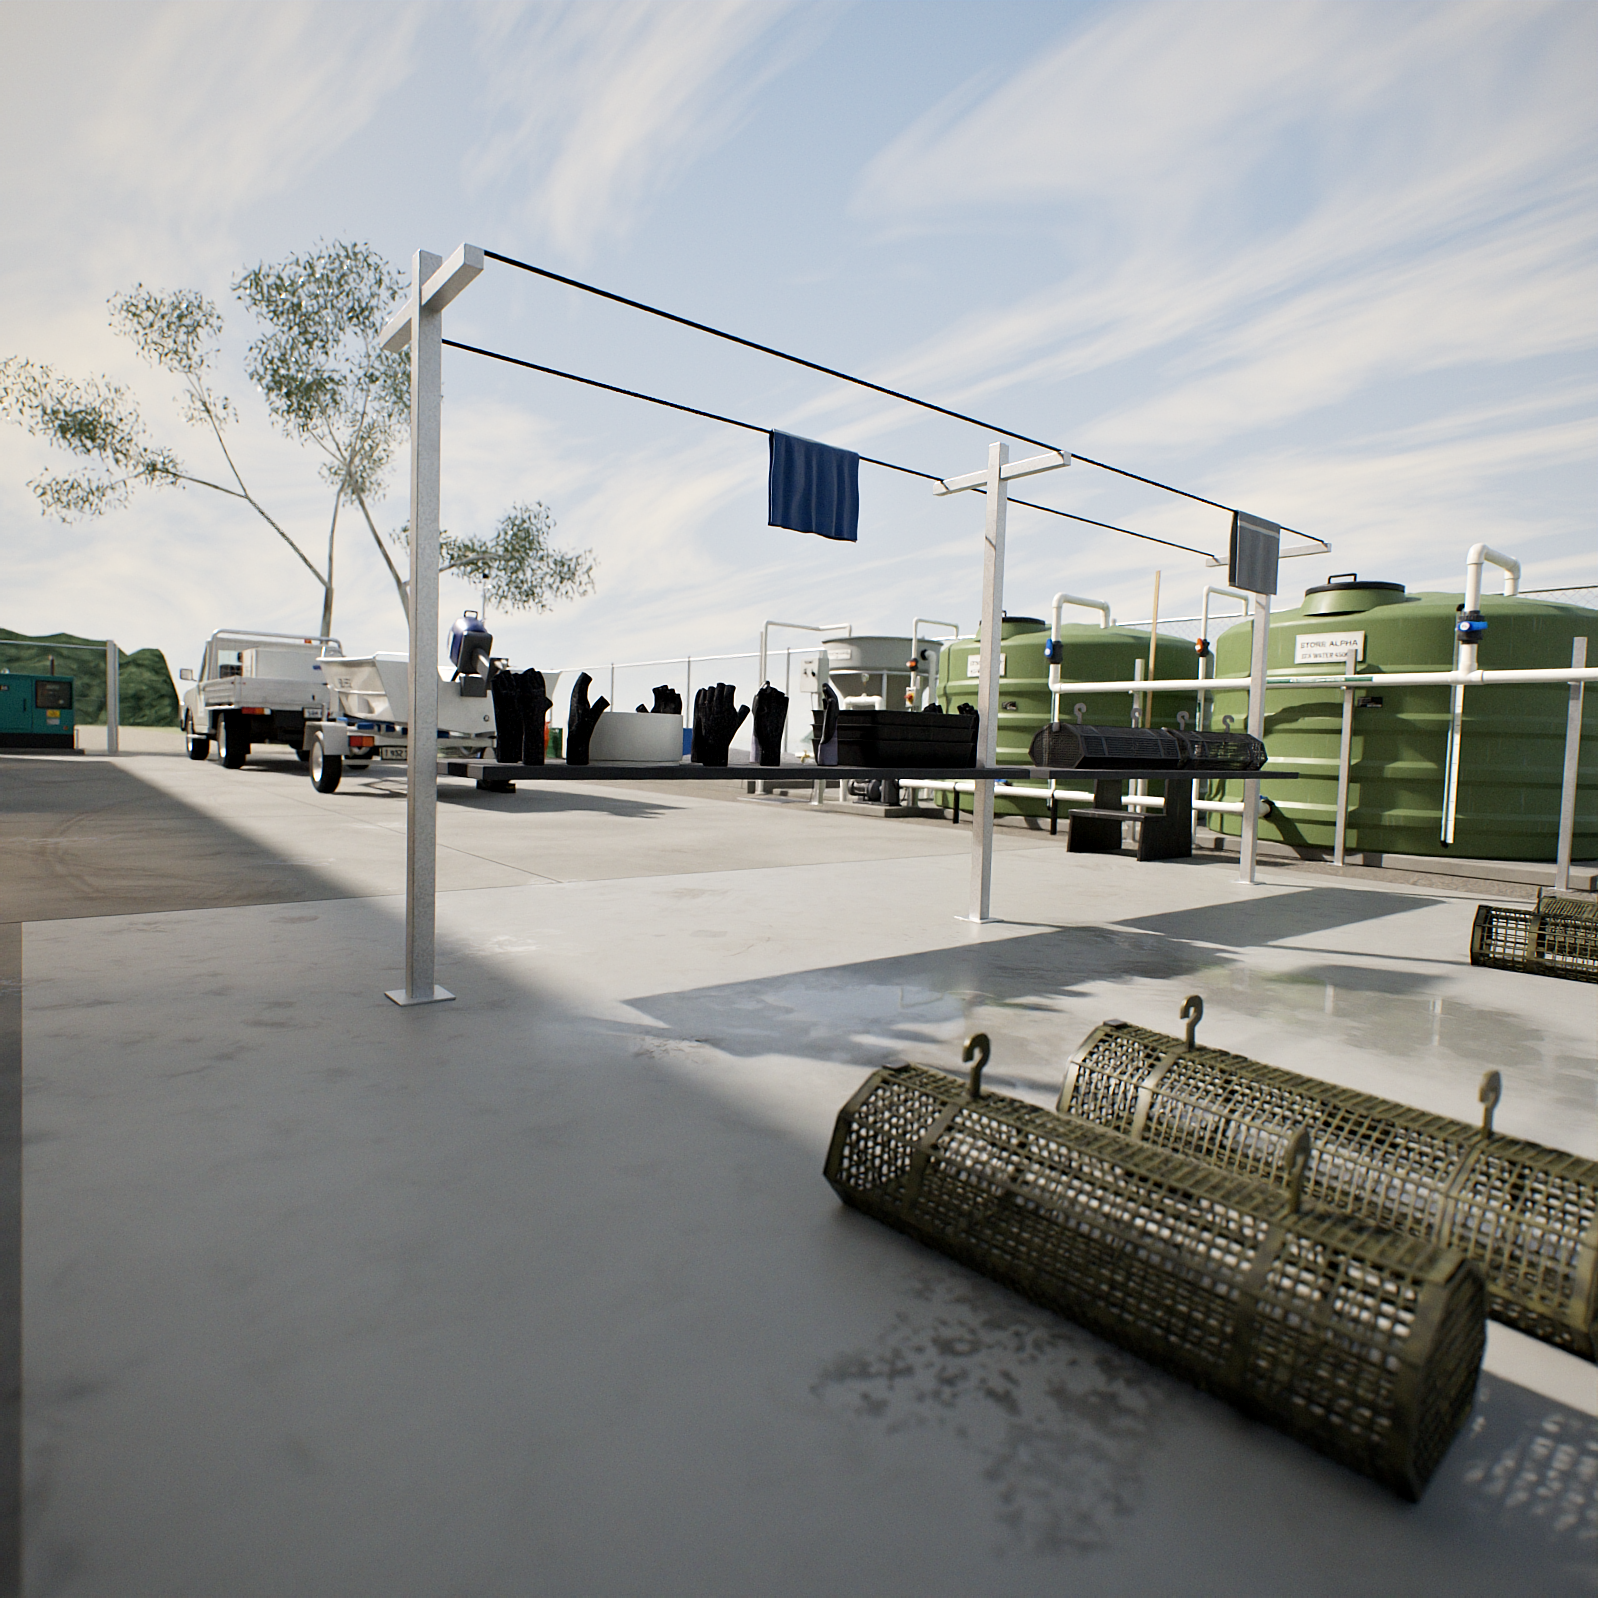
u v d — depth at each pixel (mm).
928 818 7835
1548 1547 747
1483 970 2798
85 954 2467
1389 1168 1127
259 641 13685
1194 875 4746
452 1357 931
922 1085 1247
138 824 5544
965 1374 930
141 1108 1503
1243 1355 856
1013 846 5852
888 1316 1020
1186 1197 1127
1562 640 5077
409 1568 696
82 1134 1403
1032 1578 704
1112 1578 706
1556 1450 852
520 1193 1266
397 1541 719
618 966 2518
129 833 5096
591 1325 988
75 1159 1323
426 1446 815
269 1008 2051
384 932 2844
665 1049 1863
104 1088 1579
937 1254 1147
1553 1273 1145
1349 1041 2058
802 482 3059
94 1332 952
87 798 7209
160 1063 1702
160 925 2843
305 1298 1019
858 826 6893
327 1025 1947
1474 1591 705
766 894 3757
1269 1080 1307
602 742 2308
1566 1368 968
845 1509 762
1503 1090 1782
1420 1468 791
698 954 2686
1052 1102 1650
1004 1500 776
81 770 10964
